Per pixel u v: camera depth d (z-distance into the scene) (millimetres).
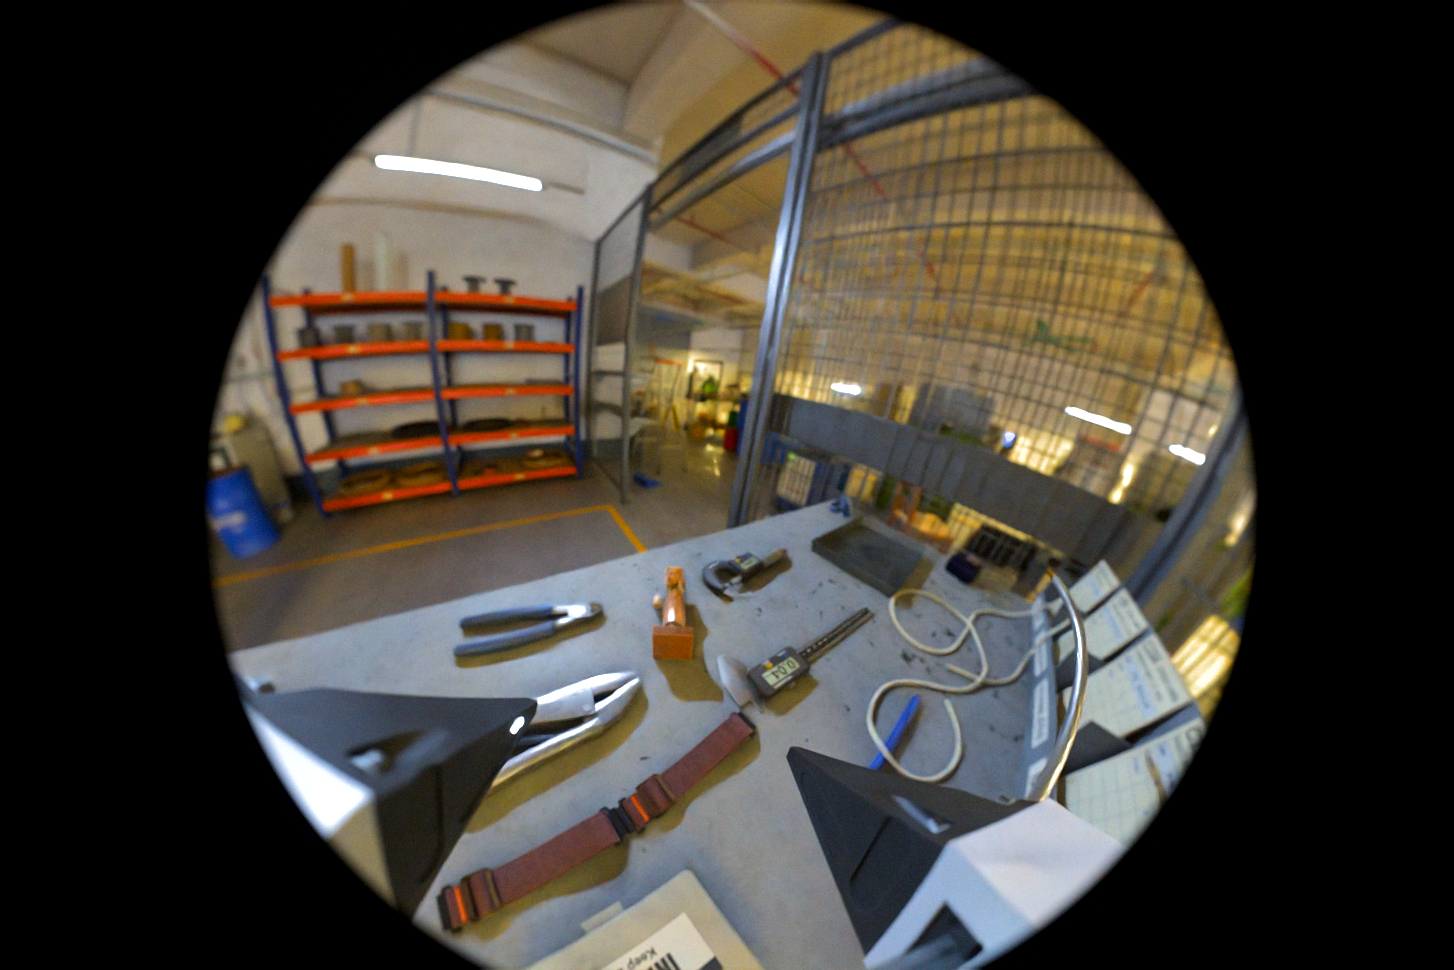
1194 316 1502
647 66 1210
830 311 9377
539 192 1730
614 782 155
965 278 4178
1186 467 1025
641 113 1481
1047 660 243
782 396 1051
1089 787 103
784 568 435
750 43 814
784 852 127
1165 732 81
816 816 60
